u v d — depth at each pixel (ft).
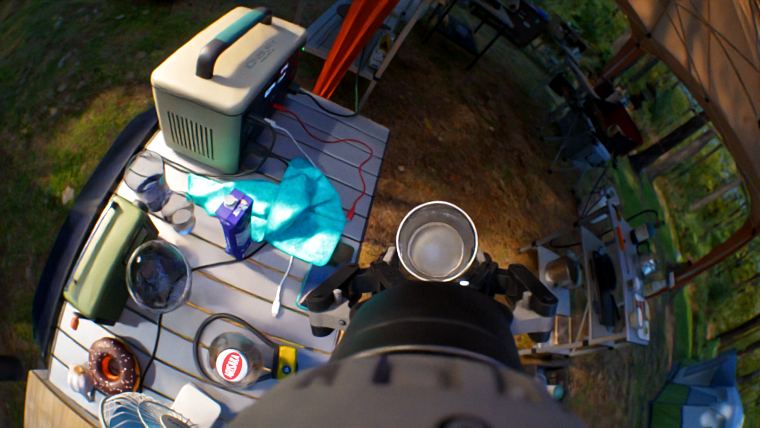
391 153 5.286
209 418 1.022
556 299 0.402
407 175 5.218
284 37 1.545
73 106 2.770
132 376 0.894
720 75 2.788
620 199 12.183
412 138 5.737
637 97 6.079
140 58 3.741
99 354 0.829
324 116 2.270
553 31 12.454
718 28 1.918
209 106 1.174
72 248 1.676
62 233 2.063
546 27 13.002
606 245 4.715
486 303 0.319
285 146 1.993
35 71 2.279
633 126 6.130
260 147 1.629
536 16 11.991
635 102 6.197
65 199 2.371
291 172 1.749
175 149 1.538
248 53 1.365
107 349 0.869
